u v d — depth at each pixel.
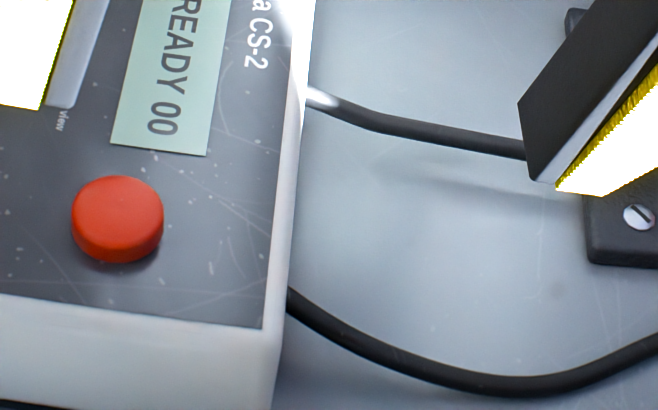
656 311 0.376
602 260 0.383
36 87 0.071
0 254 0.295
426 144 0.408
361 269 0.368
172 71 0.348
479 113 0.422
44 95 0.072
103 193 0.306
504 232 0.388
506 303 0.369
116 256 0.299
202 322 0.293
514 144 0.395
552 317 0.368
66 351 0.294
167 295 0.296
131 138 0.328
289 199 0.327
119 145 0.326
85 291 0.293
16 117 0.326
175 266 0.303
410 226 0.383
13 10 0.066
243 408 0.308
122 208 0.304
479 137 0.394
